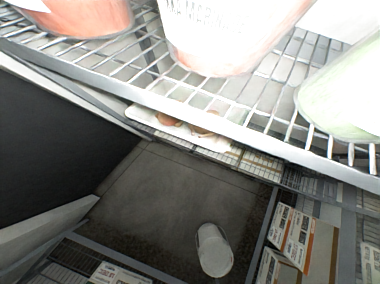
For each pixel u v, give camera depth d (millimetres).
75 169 611
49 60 142
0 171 354
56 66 153
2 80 261
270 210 847
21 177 413
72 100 336
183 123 565
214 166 1107
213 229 837
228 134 152
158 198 954
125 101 519
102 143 670
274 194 900
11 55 181
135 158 1057
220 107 525
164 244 845
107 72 374
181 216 923
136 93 137
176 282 657
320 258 545
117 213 886
